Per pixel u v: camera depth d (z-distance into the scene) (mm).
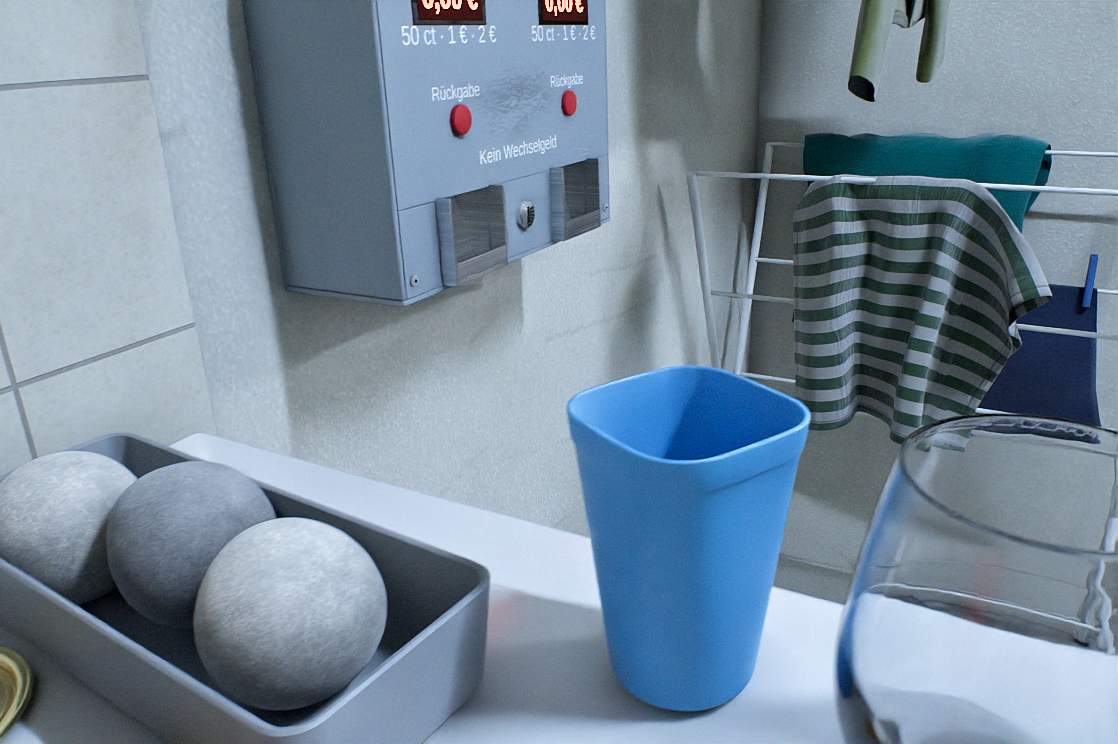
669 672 265
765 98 1468
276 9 525
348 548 277
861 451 1592
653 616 257
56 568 309
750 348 1635
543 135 671
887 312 1067
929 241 1016
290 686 256
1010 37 1258
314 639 255
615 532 257
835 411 1094
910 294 1048
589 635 316
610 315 1077
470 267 590
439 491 807
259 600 254
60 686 298
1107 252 1287
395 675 242
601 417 283
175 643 314
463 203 632
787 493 255
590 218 734
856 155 1343
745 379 282
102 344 483
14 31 416
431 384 772
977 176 1260
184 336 531
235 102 545
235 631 252
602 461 249
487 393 855
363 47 501
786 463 248
